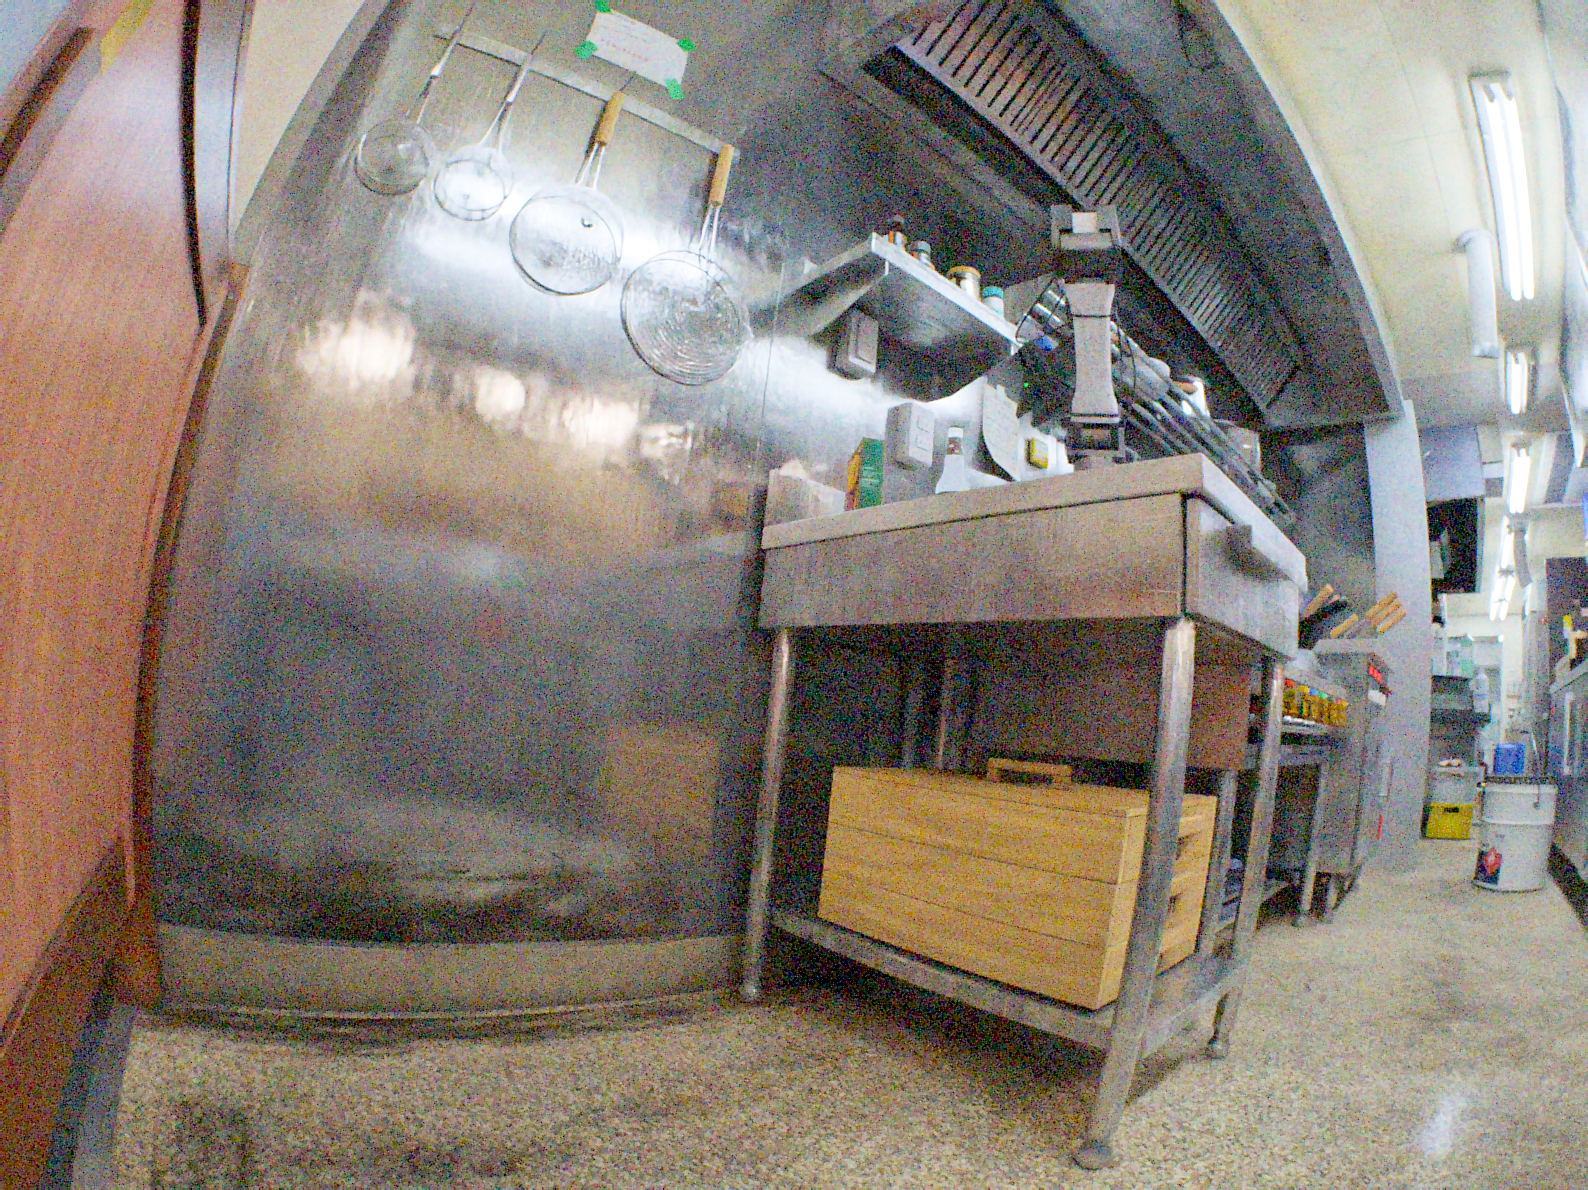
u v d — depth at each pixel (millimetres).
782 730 1207
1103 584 775
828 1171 654
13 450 229
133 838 614
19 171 118
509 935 976
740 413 1273
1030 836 881
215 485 738
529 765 1018
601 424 1106
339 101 794
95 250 263
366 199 846
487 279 980
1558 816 1761
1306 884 1630
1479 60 1003
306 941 782
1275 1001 1111
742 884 1245
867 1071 919
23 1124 159
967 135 1704
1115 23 1452
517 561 1018
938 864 982
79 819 414
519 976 975
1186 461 710
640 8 1127
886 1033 1061
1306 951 1397
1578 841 1351
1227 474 2485
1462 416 2979
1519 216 1449
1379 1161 516
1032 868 870
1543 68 866
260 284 758
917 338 1522
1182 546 715
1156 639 892
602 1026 968
